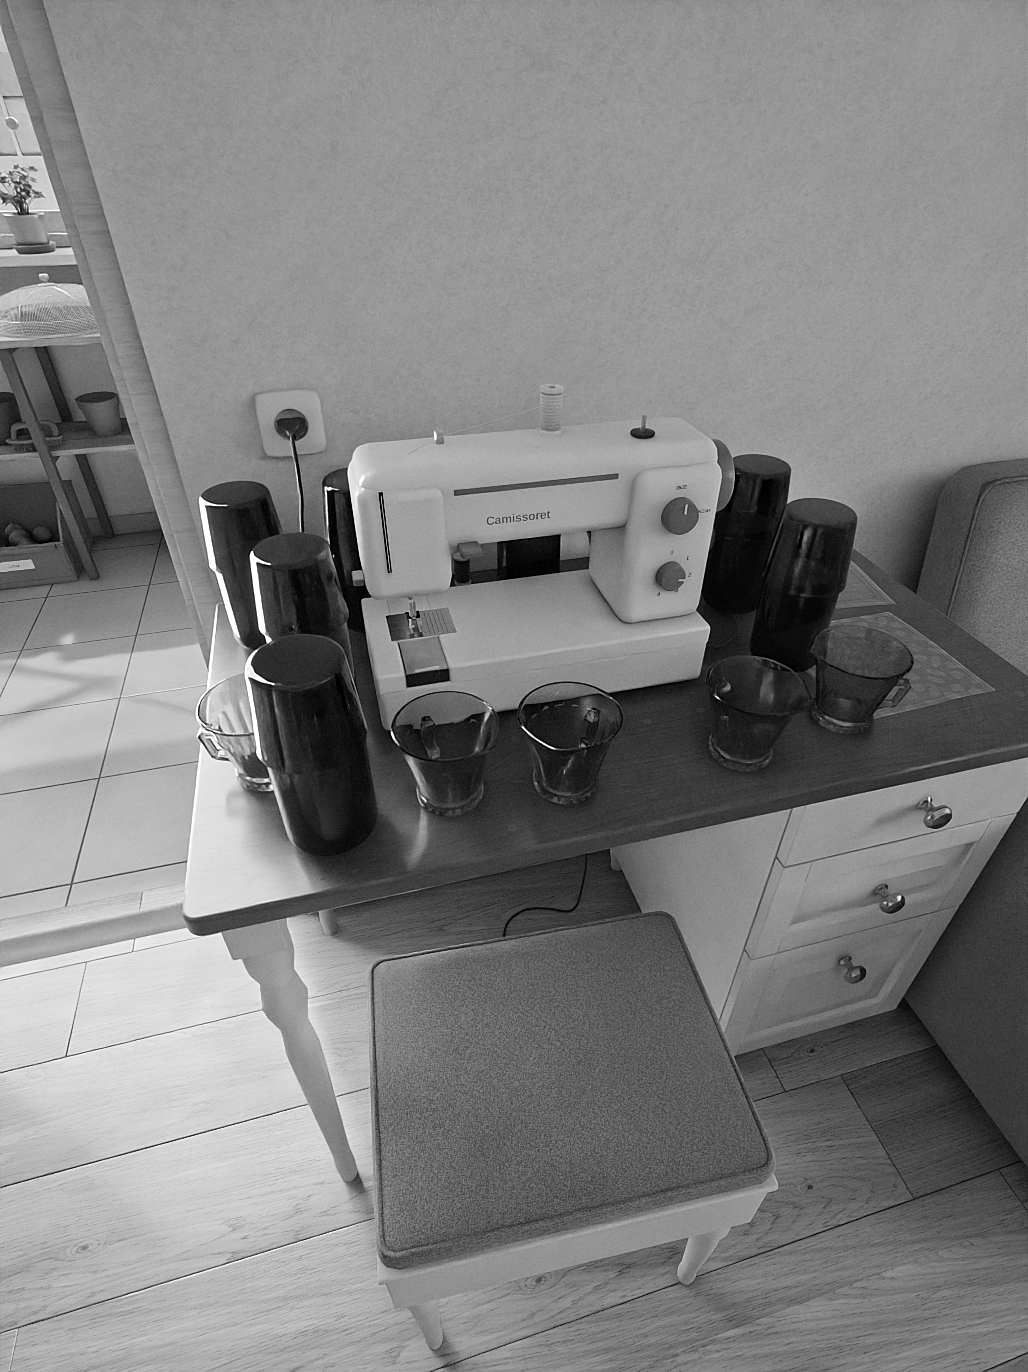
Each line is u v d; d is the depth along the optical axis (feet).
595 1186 2.387
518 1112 2.555
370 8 2.394
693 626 2.776
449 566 2.465
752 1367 3.171
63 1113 3.969
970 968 3.649
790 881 2.951
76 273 7.825
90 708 6.702
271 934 2.329
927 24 2.836
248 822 2.357
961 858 3.258
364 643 3.168
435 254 2.863
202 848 2.272
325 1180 3.725
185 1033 4.319
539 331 3.137
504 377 3.214
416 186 2.715
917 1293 3.373
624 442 2.439
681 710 2.815
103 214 2.578
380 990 2.933
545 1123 2.530
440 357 3.095
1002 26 2.908
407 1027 2.802
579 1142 2.482
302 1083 3.001
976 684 2.948
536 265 2.981
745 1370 3.163
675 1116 2.546
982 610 4.096
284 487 3.248
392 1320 3.290
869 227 3.242
